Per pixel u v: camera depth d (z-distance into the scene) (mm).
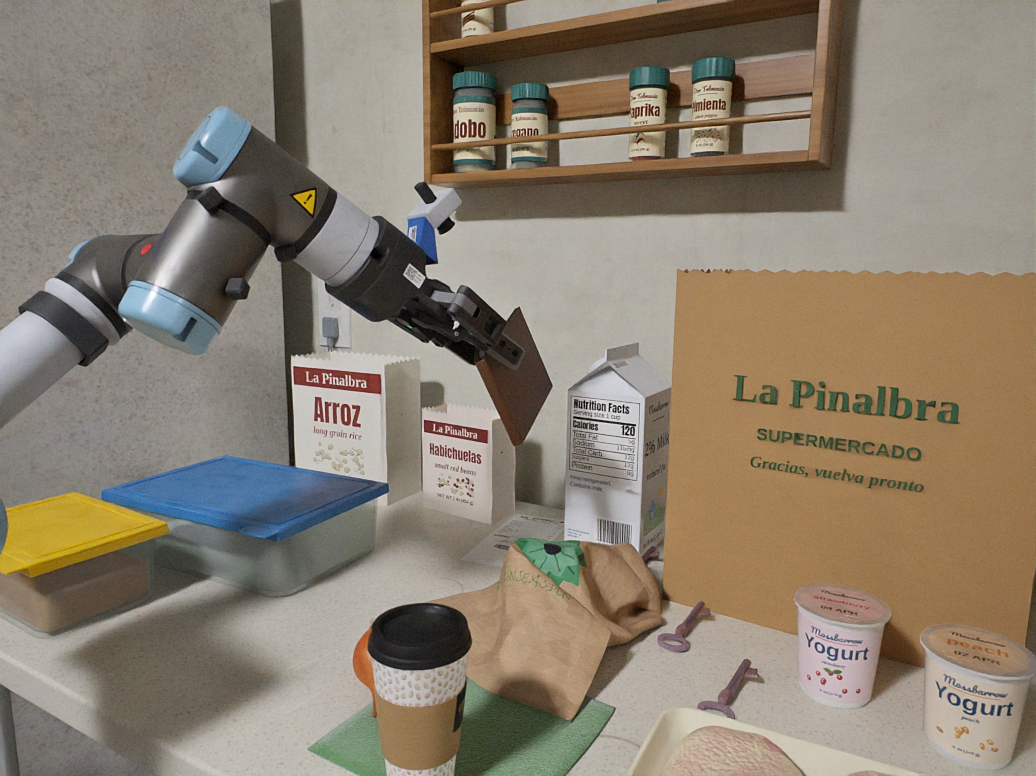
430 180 982
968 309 565
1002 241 734
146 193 947
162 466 1003
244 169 499
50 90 838
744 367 665
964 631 529
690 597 723
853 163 793
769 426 660
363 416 1009
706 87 802
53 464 879
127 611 705
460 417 954
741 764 436
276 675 598
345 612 707
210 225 486
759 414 663
